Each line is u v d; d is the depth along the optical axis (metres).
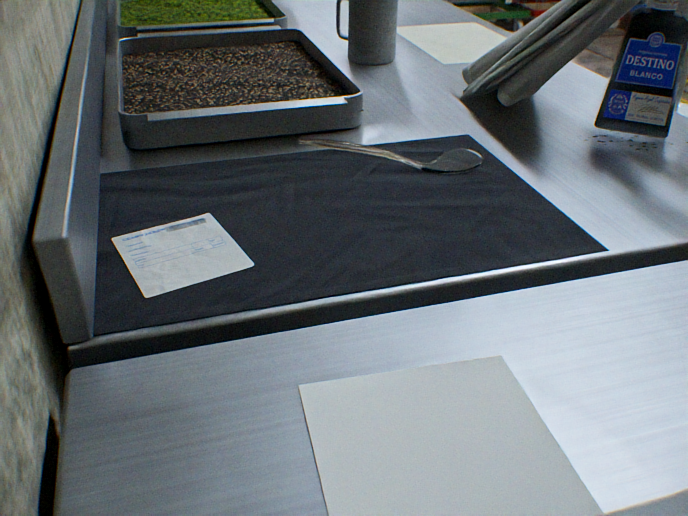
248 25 1.014
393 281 0.476
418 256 0.506
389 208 0.572
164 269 0.485
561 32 0.682
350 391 0.379
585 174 0.639
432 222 0.552
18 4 0.497
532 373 0.396
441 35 1.103
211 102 0.755
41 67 0.555
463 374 0.393
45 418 0.380
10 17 0.457
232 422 0.360
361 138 0.711
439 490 0.322
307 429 0.356
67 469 0.331
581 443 0.350
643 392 0.383
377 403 0.372
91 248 0.475
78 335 0.410
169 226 0.540
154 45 0.926
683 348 0.417
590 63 4.126
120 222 0.546
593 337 0.426
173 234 0.529
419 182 0.617
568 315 0.446
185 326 0.434
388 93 0.842
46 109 0.549
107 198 0.583
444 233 0.536
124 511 0.311
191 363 0.400
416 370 0.395
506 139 0.713
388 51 0.945
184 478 0.327
